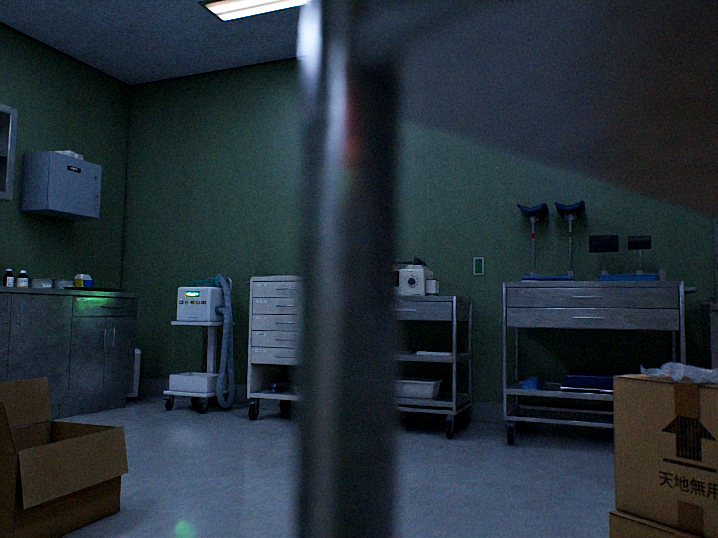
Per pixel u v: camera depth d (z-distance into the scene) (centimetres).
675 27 11.7
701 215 356.8
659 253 363.8
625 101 15.7
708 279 352.7
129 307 452.7
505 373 340.5
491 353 397.4
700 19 11.4
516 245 396.8
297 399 14.2
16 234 432.5
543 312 334.9
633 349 365.0
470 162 413.2
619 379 130.9
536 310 336.4
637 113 16.6
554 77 14.2
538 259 390.7
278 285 404.2
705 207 30.2
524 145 19.8
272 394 399.6
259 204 476.1
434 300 362.3
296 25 422.3
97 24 425.2
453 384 353.8
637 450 126.4
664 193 27.0
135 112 533.7
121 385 443.9
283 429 373.7
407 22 12.6
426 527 203.6
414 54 13.1
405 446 330.1
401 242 427.8
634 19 11.4
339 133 13.8
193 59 481.4
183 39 446.5
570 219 369.9
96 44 457.1
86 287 420.9
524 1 10.8
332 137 13.9
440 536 195.5
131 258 522.0
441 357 357.9
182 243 502.1
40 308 382.1
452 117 17.2
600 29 11.8
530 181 396.6
